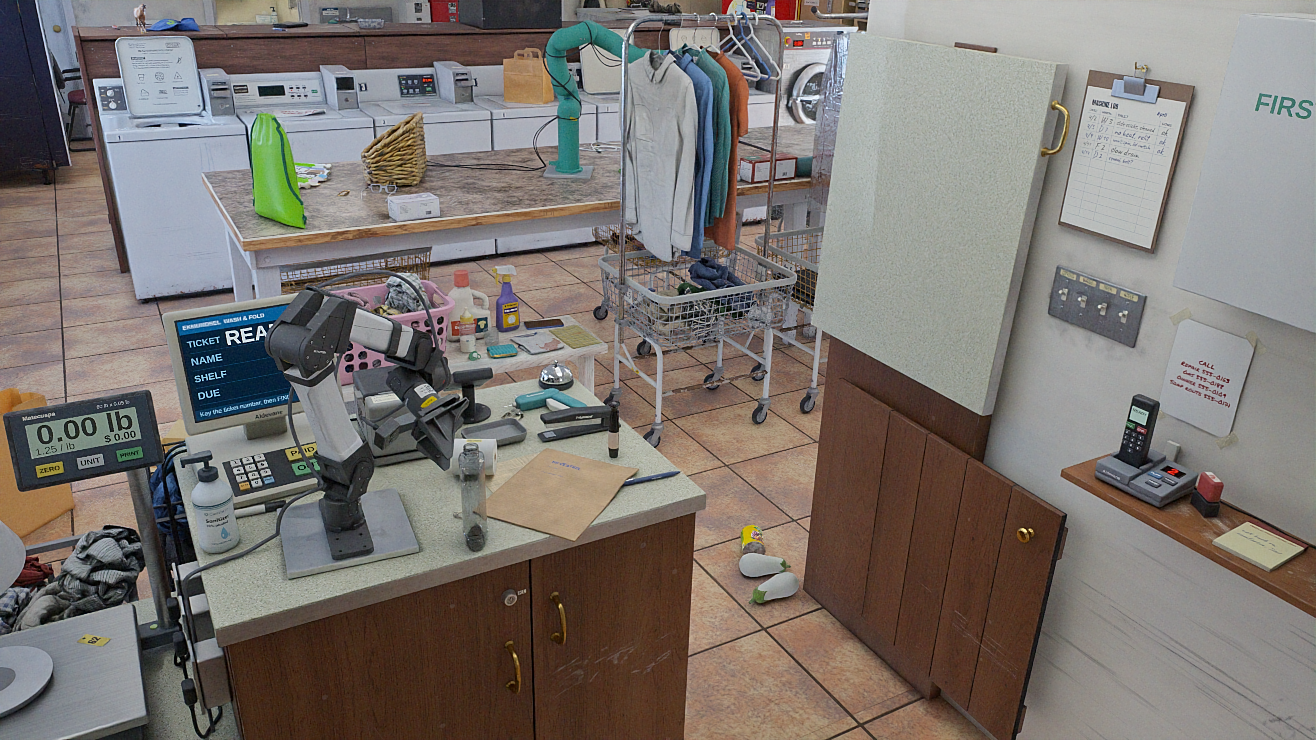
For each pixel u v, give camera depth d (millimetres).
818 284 2755
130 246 5132
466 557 1723
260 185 3546
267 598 1601
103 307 5223
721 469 3855
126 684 1765
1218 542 1738
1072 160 2053
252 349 1910
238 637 1553
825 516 2909
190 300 5361
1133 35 1901
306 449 1965
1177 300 1918
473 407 2201
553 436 2129
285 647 1627
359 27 6125
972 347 2295
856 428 2706
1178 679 2065
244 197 3894
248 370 1910
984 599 2372
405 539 1742
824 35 6880
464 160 4637
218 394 1887
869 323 2593
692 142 3477
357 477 1711
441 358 1816
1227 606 1939
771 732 2589
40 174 7816
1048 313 2183
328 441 1668
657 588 2006
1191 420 1933
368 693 1744
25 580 2300
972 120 2205
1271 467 1814
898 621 2684
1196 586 1991
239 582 1637
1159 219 1906
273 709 1659
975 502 2344
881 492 2655
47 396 4244
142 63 5339
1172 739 2104
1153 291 1959
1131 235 1962
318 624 1642
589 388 3826
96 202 7113
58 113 7374
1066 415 2196
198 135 5100
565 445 2108
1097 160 1999
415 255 4341
